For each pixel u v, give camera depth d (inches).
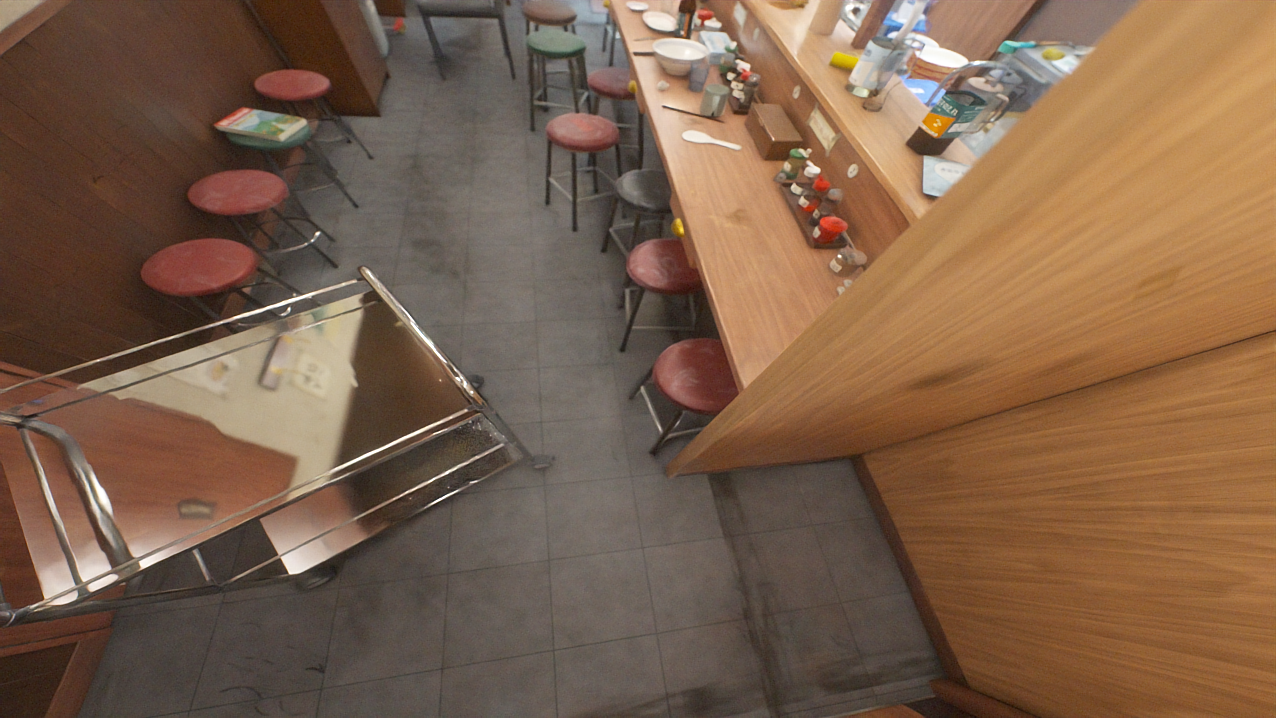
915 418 39.55
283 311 71.03
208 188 61.38
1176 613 30.81
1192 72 7.36
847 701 50.06
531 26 139.23
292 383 34.24
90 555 26.73
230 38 74.62
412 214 86.53
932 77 64.53
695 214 47.84
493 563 54.07
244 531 53.18
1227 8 6.89
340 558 52.66
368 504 49.48
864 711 49.66
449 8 100.78
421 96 110.27
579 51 90.71
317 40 87.06
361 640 48.51
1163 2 7.59
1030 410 39.30
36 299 43.46
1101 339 22.67
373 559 52.96
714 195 50.09
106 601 27.66
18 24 44.33
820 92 48.82
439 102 109.62
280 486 30.02
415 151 97.70
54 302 44.94
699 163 53.33
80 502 28.24
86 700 43.60
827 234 45.38
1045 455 38.45
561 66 126.64
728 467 60.15
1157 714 32.54
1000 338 20.53
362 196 87.89
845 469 65.96
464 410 32.36
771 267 44.42
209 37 69.93
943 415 39.81
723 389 47.60
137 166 55.49
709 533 58.74
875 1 51.78
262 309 35.40
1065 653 38.64
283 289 73.41
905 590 57.33
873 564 58.73
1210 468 28.31
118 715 43.25
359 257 79.00
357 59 94.20
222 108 71.00
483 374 68.47
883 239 42.53
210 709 44.17
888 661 52.67
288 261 76.81
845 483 64.71
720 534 58.82
